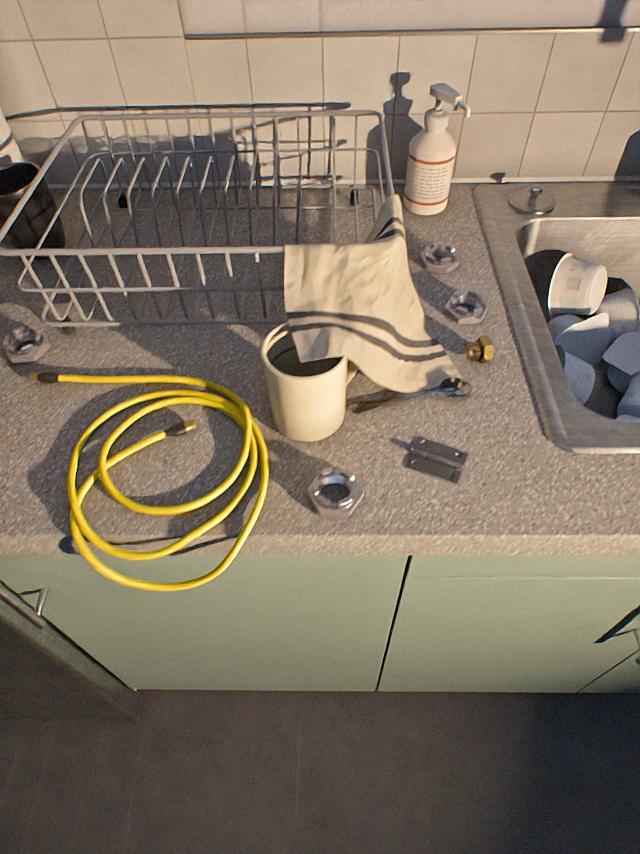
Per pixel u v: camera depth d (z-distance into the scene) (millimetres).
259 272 574
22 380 615
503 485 517
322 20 706
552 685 1054
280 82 753
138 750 1185
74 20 699
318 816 1106
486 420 565
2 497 521
